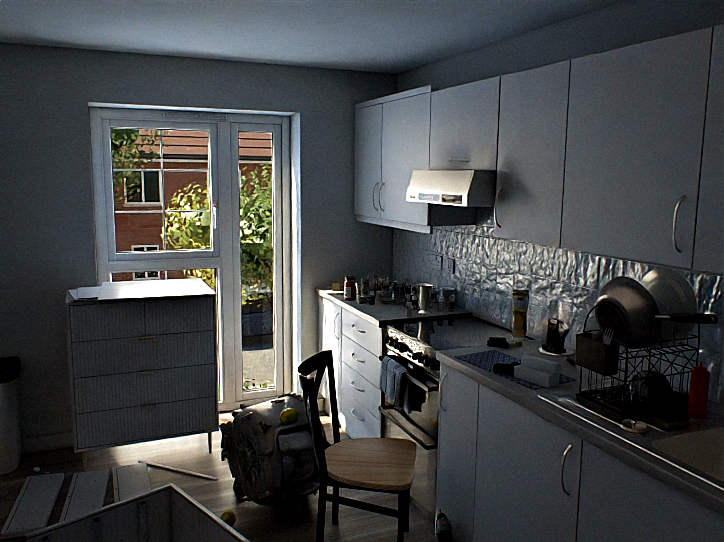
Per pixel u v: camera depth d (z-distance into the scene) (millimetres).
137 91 3793
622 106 2157
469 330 3301
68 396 3880
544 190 2551
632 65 2109
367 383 3674
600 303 2126
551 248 2998
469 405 2658
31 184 3642
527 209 2657
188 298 3635
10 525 2981
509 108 2738
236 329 4484
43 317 3764
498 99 2809
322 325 4371
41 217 3685
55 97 3628
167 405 3671
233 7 2696
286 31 3141
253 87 4058
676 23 2315
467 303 3706
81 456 3789
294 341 4578
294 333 4568
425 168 3455
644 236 2097
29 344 3754
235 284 4436
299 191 4296
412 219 3625
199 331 3692
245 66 4020
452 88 3160
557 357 2775
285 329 4616
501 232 2835
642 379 2073
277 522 3097
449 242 3862
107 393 3528
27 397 3790
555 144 2478
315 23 2967
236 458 3284
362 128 4230
